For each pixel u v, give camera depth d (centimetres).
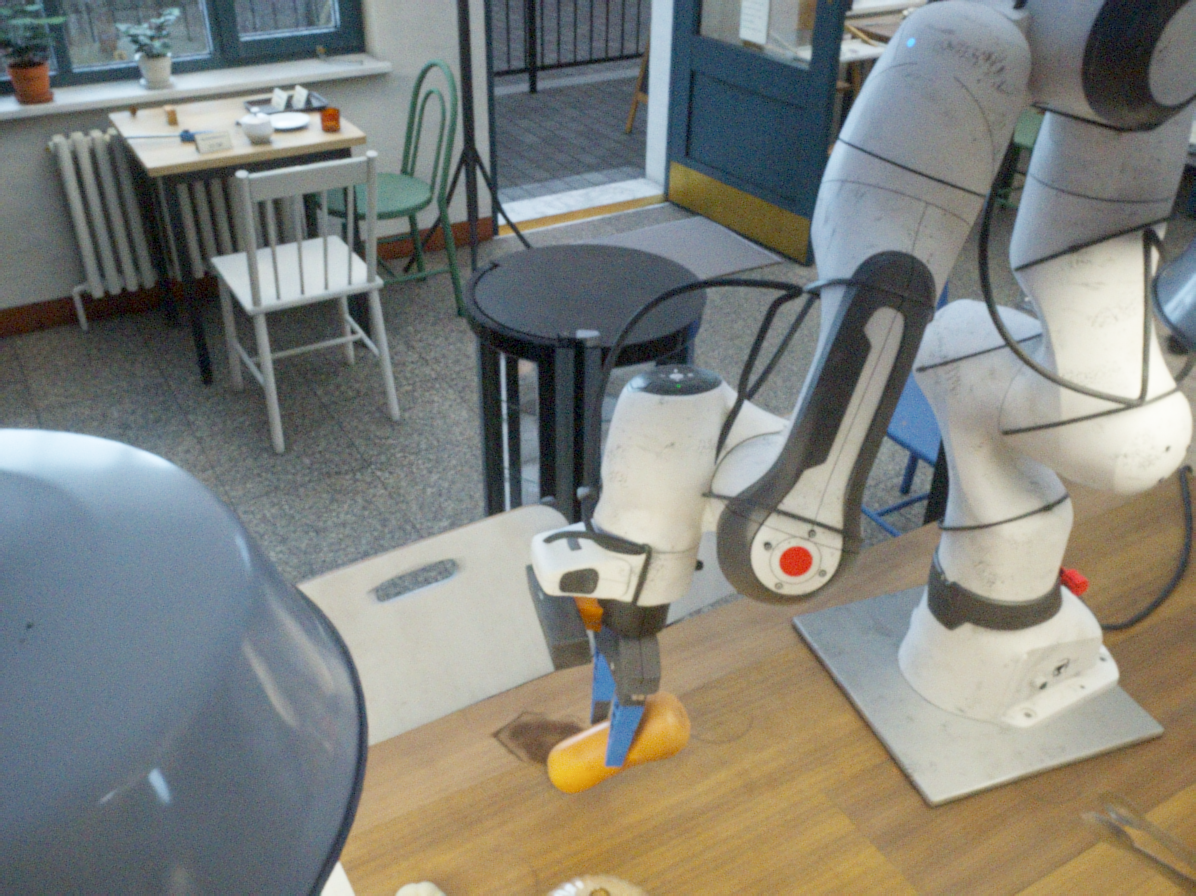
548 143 586.6
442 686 133.4
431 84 428.5
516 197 518.0
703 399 82.1
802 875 96.9
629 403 83.6
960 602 106.8
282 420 348.3
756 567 76.9
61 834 29.9
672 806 102.9
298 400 358.8
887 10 524.9
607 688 98.8
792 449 75.5
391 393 343.9
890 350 74.0
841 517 76.4
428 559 130.4
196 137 330.3
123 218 394.4
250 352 385.9
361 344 390.2
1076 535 138.8
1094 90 72.9
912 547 136.3
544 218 494.9
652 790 104.4
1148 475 89.8
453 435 342.3
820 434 74.9
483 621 134.9
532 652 138.5
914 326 73.7
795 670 118.1
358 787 40.3
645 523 85.2
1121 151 82.2
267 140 340.4
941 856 98.7
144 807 31.7
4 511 39.4
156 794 32.1
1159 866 84.7
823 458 75.2
